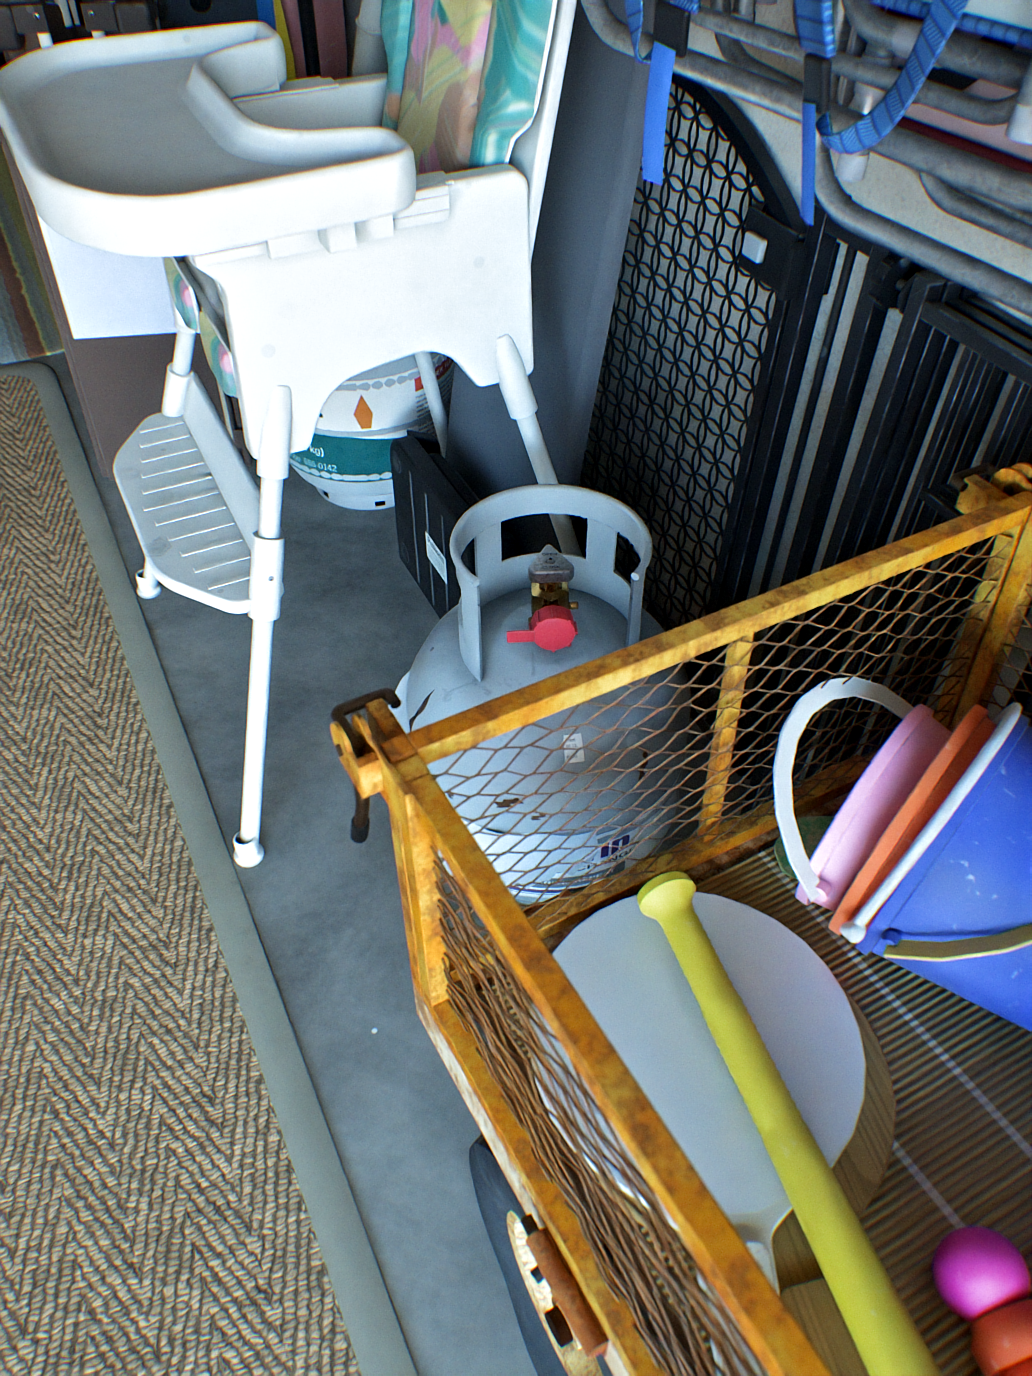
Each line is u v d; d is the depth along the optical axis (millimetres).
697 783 1460
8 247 2699
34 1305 1010
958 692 960
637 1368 643
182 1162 1102
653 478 1499
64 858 1372
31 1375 970
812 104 729
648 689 1130
